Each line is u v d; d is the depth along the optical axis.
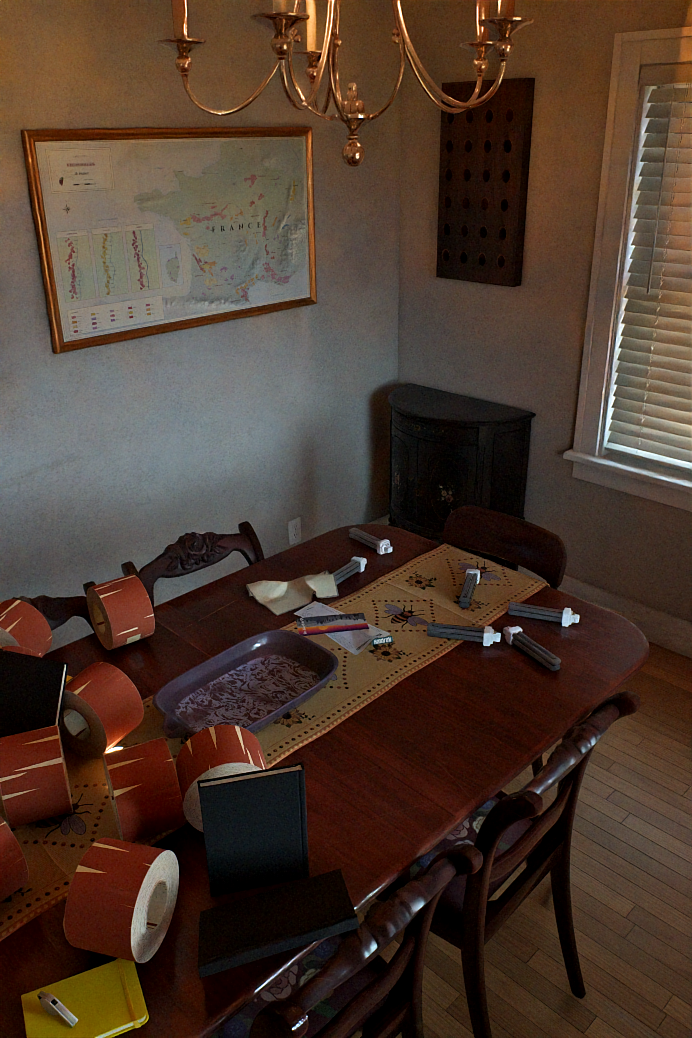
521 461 3.341
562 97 2.846
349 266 3.390
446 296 3.462
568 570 3.442
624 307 2.959
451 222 3.247
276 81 2.890
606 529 3.251
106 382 2.768
